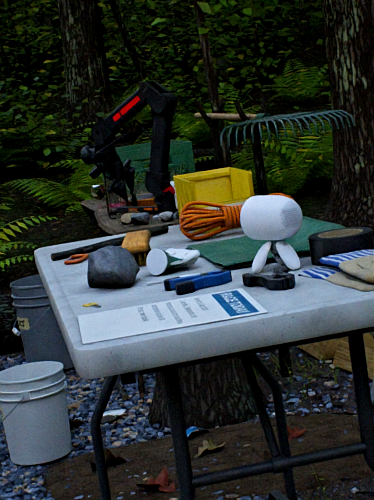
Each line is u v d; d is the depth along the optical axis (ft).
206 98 38.401
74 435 12.229
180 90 38.249
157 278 6.912
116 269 6.652
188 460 5.873
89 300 6.506
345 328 5.504
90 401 13.411
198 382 11.951
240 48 45.977
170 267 6.965
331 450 6.033
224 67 47.553
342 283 5.891
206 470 10.515
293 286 6.007
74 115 33.762
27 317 15.113
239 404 11.973
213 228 8.272
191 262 7.103
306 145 29.344
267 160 27.062
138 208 12.677
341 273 6.103
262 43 45.422
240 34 44.875
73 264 7.978
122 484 10.472
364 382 6.005
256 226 6.520
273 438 6.080
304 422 11.497
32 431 11.367
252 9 24.119
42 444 11.404
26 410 11.326
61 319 6.151
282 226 6.425
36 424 11.359
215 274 6.402
